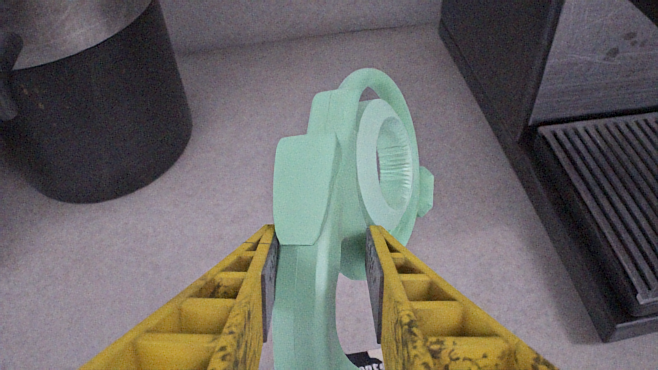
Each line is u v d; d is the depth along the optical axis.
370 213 0.187
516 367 0.086
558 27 0.436
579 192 0.486
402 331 0.095
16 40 0.407
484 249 0.513
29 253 0.534
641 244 0.413
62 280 0.509
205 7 0.725
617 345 0.436
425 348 0.087
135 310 0.484
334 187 0.155
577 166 0.478
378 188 0.185
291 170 0.155
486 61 0.579
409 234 0.217
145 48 0.508
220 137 0.642
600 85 0.493
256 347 0.116
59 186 0.555
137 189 0.586
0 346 0.461
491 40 0.556
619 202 0.444
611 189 0.455
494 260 0.504
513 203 0.551
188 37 0.756
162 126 0.570
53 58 0.438
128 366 0.086
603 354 0.432
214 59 0.759
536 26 0.453
